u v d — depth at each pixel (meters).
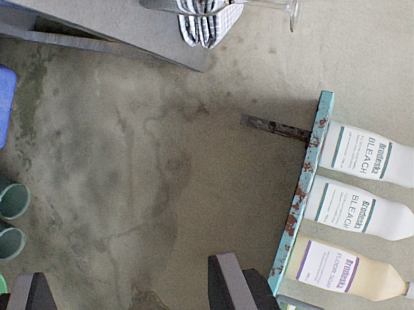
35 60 0.952
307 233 0.704
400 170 0.539
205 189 0.781
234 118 0.748
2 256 0.894
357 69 0.650
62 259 0.957
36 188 0.976
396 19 0.613
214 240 0.780
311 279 0.593
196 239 0.796
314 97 0.685
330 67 0.669
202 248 0.792
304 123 0.695
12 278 1.058
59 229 0.950
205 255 0.790
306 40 0.683
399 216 0.542
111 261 0.889
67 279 0.956
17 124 0.993
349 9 0.646
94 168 0.889
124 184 0.858
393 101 0.628
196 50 0.680
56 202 0.948
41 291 0.083
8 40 0.997
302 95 0.693
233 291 0.081
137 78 0.828
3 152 1.025
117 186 0.866
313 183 0.594
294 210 0.515
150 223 0.838
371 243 0.657
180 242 0.811
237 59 0.738
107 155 0.872
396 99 0.626
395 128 0.630
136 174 0.843
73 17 0.361
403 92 0.620
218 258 0.092
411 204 0.625
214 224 0.778
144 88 0.823
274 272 0.531
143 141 0.831
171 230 0.818
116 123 0.856
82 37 0.824
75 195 0.919
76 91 0.899
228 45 0.743
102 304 0.914
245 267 0.757
